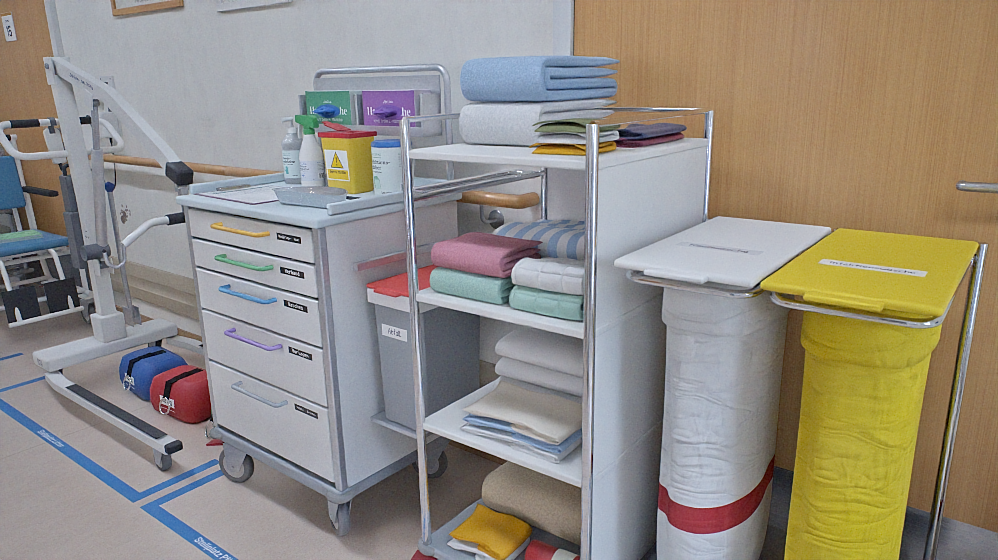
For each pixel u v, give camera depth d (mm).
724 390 1253
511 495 1734
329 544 1986
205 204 1956
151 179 3442
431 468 2275
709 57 1644
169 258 3508
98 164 2793
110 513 2152
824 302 989
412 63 2239
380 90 2039
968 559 1540
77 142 2885
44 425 2724
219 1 2759
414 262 1494
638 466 1525
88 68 3587
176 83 3112
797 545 1234
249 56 2748
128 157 3365
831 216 1558
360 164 2005
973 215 1396
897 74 1422
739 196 1673
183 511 2154
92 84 2644
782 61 1549
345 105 2140
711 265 1152
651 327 1471
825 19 1479
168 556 1949
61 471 2394
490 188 2158
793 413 1709
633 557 1578
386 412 1887
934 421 1522
